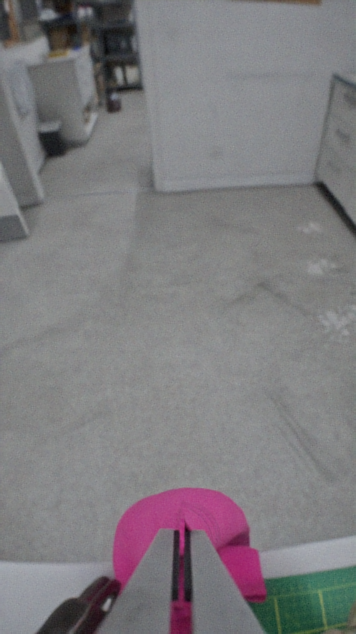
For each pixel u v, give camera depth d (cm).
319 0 173.1
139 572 7.9
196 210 253.6
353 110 196.5
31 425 140.8
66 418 142.5
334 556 33.4
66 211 263.1
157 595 7.0
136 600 6.7
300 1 174.7
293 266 203.7
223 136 244.8
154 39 192.8
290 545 106.1
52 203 274.0
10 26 248.6
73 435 137.2
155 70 207.3
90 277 205.7
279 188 272.6
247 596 29.5
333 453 126.6
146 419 140.7
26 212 266.6
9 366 162.5
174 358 161.3
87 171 313.9
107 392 150.4
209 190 274.6
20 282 206.0
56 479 125.0
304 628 28.7
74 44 363.5
